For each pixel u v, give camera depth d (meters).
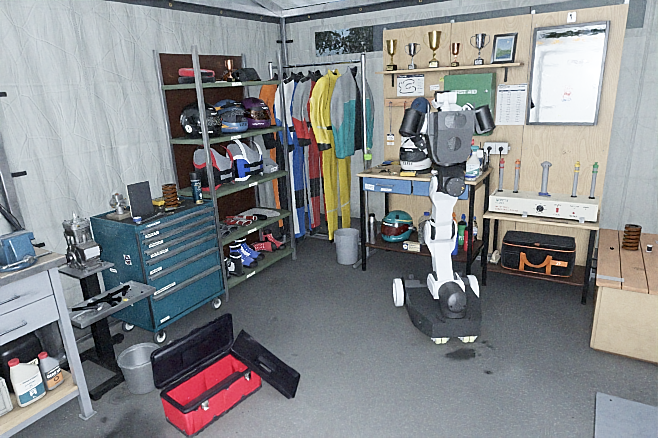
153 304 2.710
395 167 3.748
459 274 3.122
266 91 3.861
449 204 2.776
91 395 2.346
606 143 3.097
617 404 1.537
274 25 4.207
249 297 3.441
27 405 2.059
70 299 2.819
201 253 3.001
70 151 2.735
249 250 3.875
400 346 2.708
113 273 2.804
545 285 3.387
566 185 3.302
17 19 2.405
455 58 3.355
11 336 1.899
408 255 4.100
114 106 2.941
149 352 2.530
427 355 2.607
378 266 3.891
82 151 2.786
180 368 2.269
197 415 2.072
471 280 3.109
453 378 2.396
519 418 2.095
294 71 4.379
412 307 2.850
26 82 2.470
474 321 2.628
